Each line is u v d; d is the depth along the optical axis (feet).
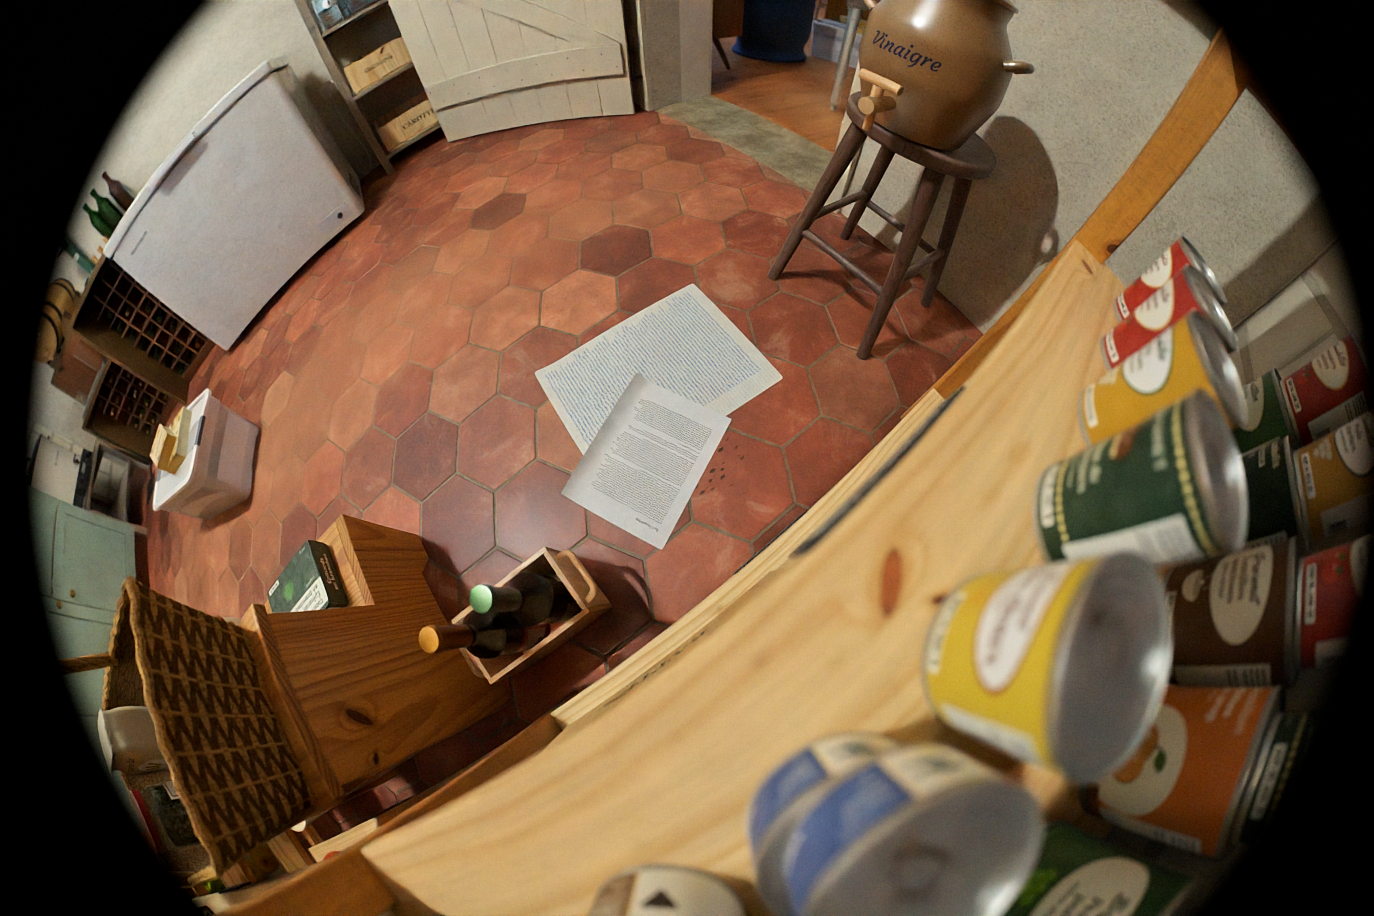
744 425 2.459
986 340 1.536
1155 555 0.305
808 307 2.773
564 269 2.906
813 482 2.344
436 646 1.103
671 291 2.807
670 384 2.549
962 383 1.833
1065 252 0.876
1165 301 0.446
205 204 1.352
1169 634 0.231
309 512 2.230
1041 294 0.742
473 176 3.534
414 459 2.379
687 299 2.779
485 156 3.702
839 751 0.401
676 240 2.998
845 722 0.466
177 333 2.190
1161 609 0.251
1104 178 1.121
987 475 0.584
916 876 0.197
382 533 1.807
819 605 0.523
